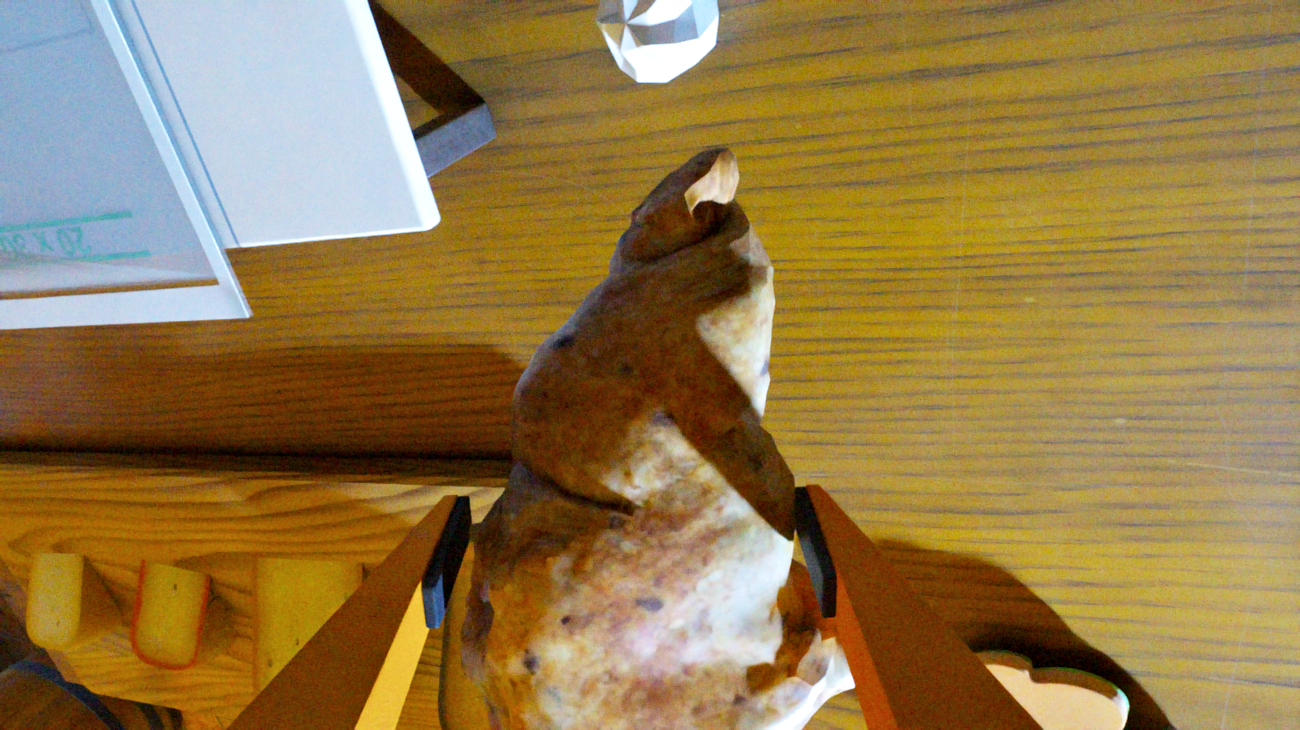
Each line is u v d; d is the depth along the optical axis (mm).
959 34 274
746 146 314
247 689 571
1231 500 308
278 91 299
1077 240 289
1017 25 268
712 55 304
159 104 321
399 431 442
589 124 332
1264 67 250
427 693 501
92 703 2481
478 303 389
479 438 424
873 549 157
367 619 142
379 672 129
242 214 330
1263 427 294
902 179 300
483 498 414
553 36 322
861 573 150
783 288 333
